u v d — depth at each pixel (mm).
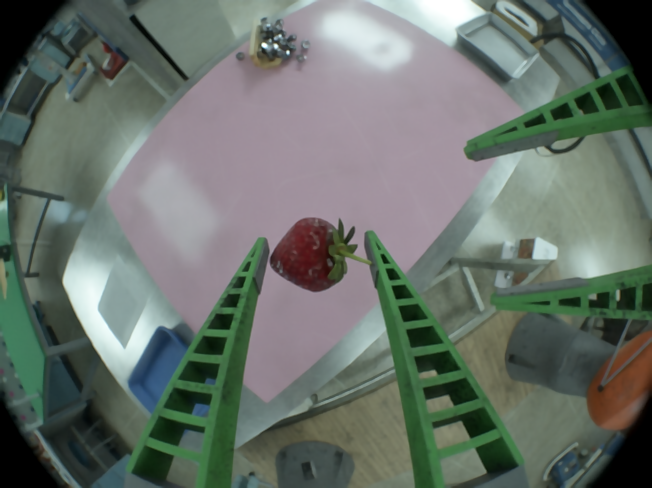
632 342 146
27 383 627
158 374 454
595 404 162
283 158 452
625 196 1151
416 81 443
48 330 1404
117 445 1384
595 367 246
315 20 464
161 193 467
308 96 455
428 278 431
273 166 453
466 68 436
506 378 497
